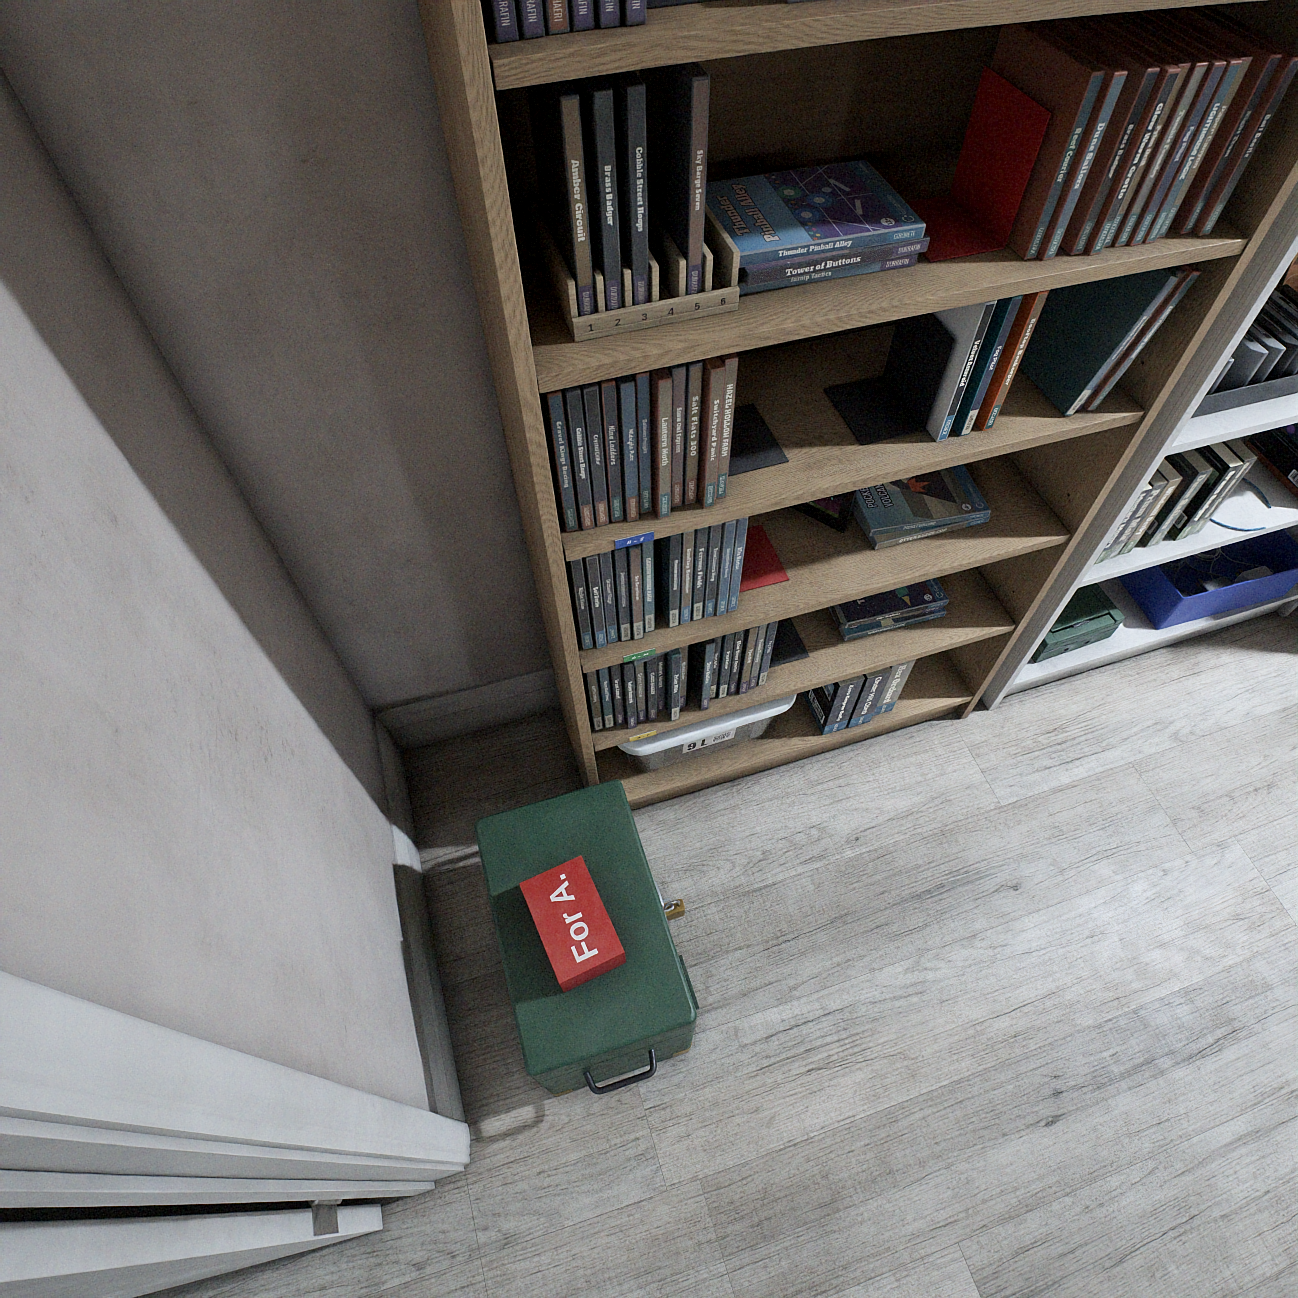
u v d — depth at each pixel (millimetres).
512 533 1269
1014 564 1362
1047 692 1708
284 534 1130
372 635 1361
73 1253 553
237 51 680
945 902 1465
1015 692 1705
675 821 1562
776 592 1150
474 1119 1283
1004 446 980
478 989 1395
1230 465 1244
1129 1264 1153
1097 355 948
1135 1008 1355
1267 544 1736
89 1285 690
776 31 532
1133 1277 1144
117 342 753
